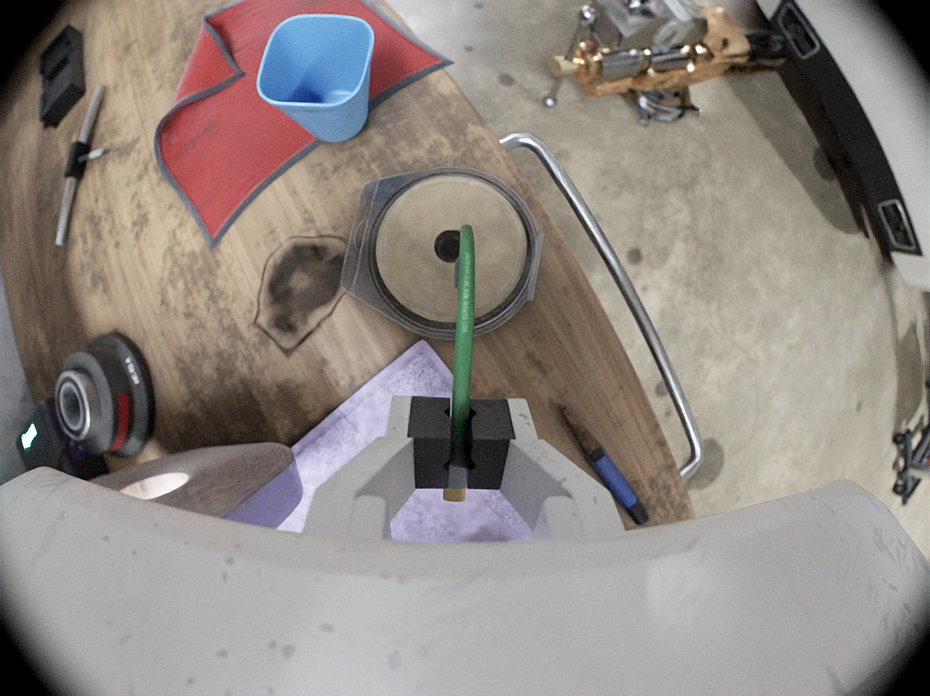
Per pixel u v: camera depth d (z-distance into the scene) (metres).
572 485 0.065
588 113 1.129
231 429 0.261
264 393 0.260
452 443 0.089
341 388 0.263
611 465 0.263
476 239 0.242
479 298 0.245
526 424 0.082
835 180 1.186
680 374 1.202
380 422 0.261
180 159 0.238
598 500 0.062
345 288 0.258
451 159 0.255
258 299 0.255
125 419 0.226
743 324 1.203
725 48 0.727
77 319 0.246
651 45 0.709
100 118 0.230
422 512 0.267
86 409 0.194
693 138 1.148
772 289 1.200
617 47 0.710
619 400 0.272
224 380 0.258
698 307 1.190
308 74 0.198
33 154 0.224
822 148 1.172
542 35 1.099
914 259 0.743
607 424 0.272
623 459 0.275
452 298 0.244
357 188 0.254
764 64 0.886
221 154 0.244
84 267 0.243
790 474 1.264
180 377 0.256
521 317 0.265
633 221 1.161
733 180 1.165
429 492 0.266
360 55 0.183
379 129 0.251
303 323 0.259
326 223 0.254
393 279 0.242
